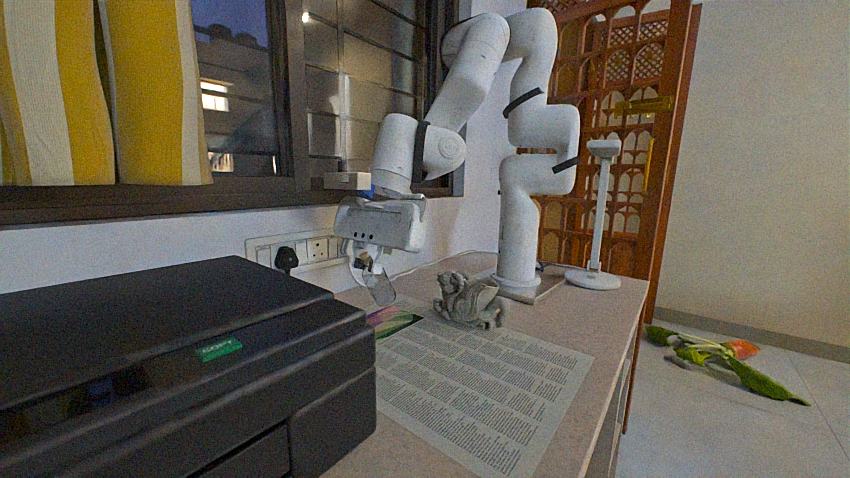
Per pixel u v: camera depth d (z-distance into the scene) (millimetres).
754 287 2108
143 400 188
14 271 394
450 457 326
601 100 1248
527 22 653
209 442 213
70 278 431
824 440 1331
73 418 172
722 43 2047
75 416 173
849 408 1524
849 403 1559
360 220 560
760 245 2065
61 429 165
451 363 488
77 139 293
